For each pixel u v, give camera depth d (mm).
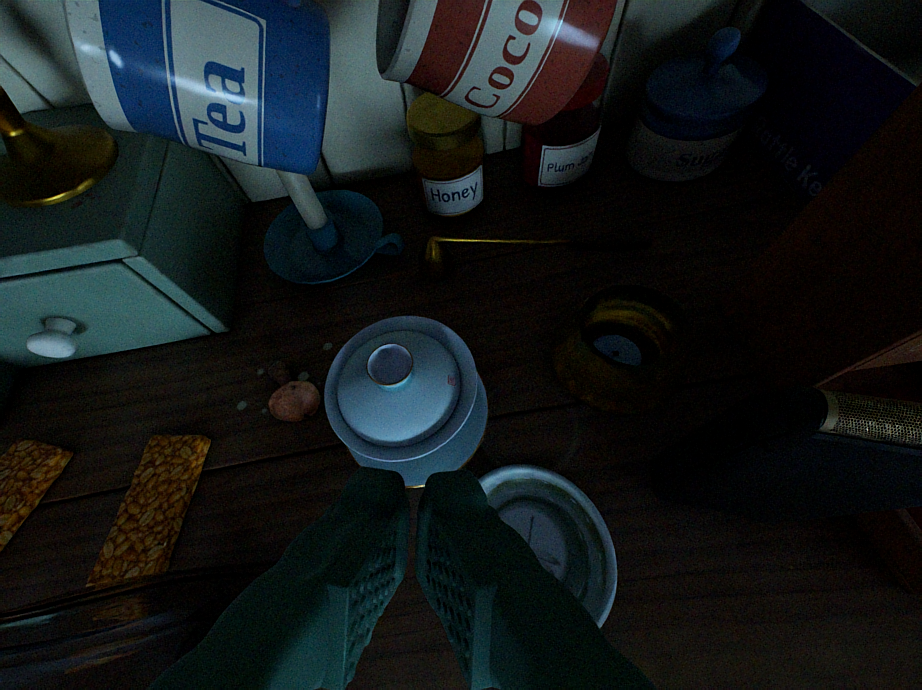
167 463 312
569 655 72
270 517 297
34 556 308
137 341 373
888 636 231
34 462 328
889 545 239
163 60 176
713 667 231
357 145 421
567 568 251
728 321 320
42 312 325
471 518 107
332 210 435
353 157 432
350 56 354
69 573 299
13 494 317
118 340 368
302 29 190
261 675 66
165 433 341
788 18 352
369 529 100
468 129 334
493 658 84
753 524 259
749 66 353
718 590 246
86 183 305
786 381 279
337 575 84
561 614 79
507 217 406
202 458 319
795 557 249
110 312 334
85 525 314
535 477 268
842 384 284
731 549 254
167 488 303
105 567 283
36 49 331
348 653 84
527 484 271
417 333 270
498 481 270
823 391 148
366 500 106
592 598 237
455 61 187
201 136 201
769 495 201
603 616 227
